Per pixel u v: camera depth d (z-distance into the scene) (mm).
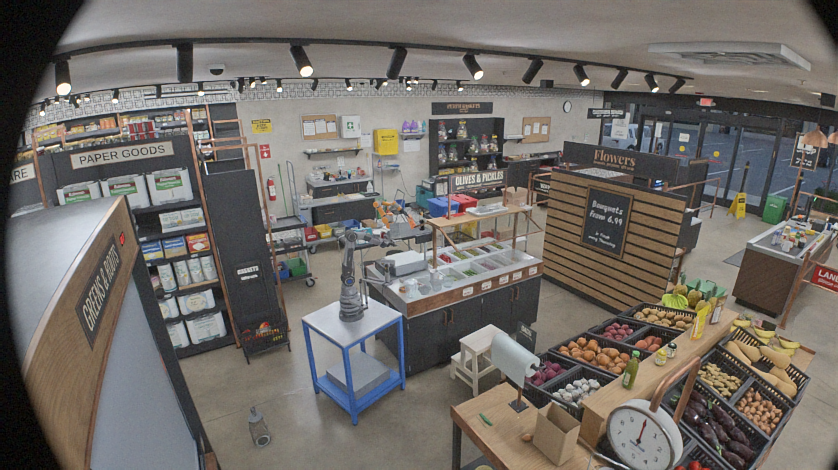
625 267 4392
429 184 7964
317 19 1308
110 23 978
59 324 659
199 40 1493
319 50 2224
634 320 2972
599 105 11733
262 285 3979
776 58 1496
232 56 2255
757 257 4510
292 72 4066
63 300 708
